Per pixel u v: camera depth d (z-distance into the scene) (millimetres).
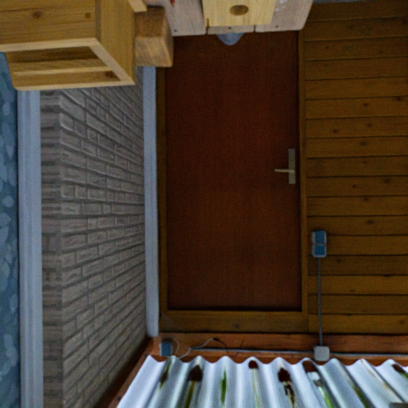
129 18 547
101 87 1604
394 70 2262
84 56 567
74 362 1296
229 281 2378
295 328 2305
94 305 1495
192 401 1785
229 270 2378
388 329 2259
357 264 2276
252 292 2366
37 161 1202
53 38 426
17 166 1156
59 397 1216
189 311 2352
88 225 1443
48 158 1222
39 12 429
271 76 2361
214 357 2326
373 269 2268
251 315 2320
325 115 2295
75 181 1329
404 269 2253
